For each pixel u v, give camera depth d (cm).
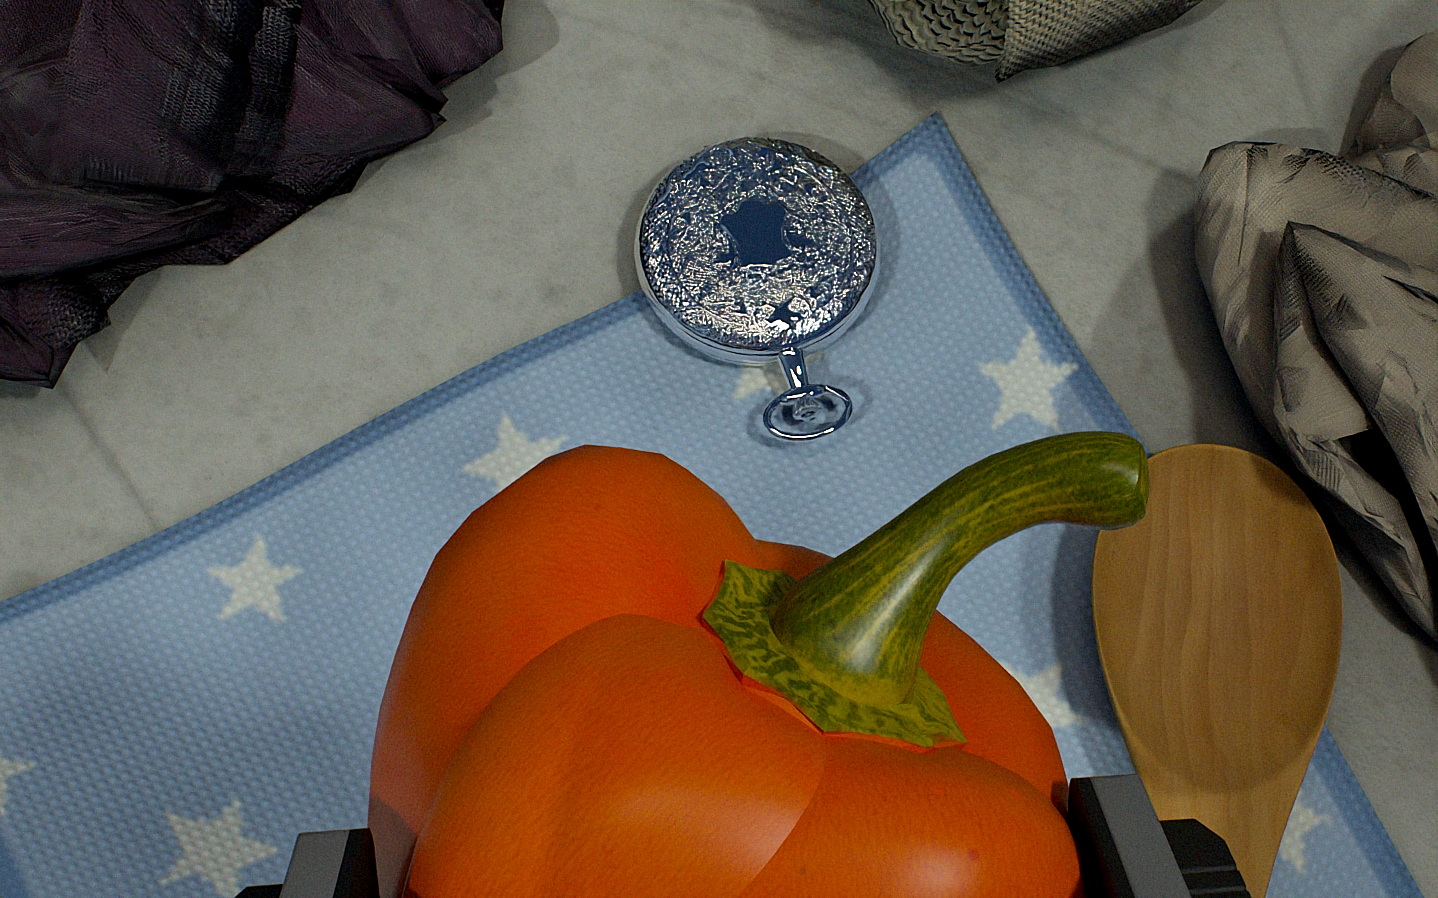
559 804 22.8
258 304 48.0
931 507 25.1
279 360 47.6
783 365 47.2
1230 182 47.6
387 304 48.1
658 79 50.3
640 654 23.8
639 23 50.8
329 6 47.4
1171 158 50.3
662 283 47.3
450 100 49.9
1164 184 50.1
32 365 45.7
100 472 46.5
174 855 43.8
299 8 46.8
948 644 27.0
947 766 23.6
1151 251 49.5
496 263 48.6
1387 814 45.4
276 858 43.9
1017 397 48.0
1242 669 45.6
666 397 47.6
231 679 45.1
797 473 47.2
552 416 47.3
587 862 22.6
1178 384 48.4
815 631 24.6
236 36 45.7
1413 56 50.0
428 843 23.6
